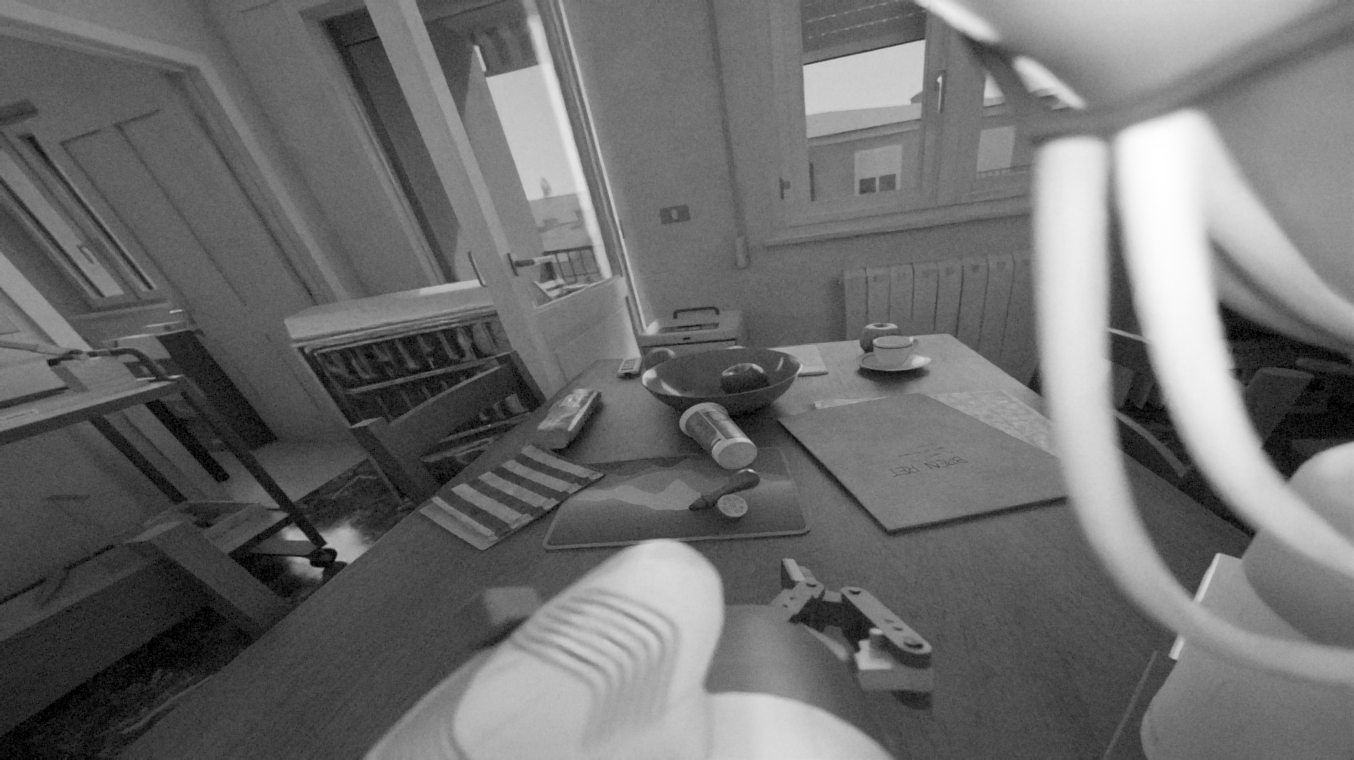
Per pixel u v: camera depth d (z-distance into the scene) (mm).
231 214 1939
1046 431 529
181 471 1524
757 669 111
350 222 2104
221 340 2408
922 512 423
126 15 1504
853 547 398
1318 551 60
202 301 2281
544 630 92
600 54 1591
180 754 301
